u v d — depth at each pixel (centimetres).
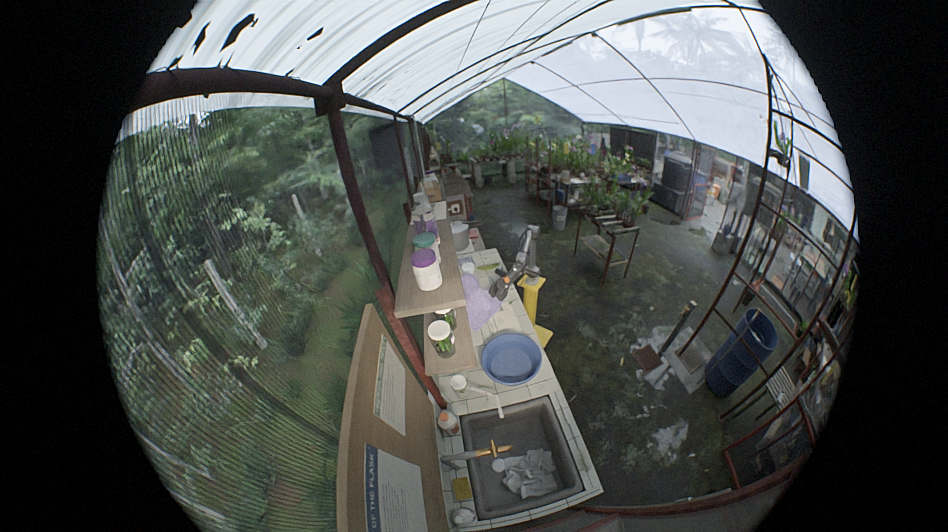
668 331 193.2
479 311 144.8
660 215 431.2
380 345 47.4
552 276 297.5
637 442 115.9
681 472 78.2
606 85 345.2
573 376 179.4
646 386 153.0
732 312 180.2
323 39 25.3
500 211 497.5
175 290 9.1
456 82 214.9
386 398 41.5
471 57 125.5
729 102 125.2
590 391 164.1
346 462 20.7
